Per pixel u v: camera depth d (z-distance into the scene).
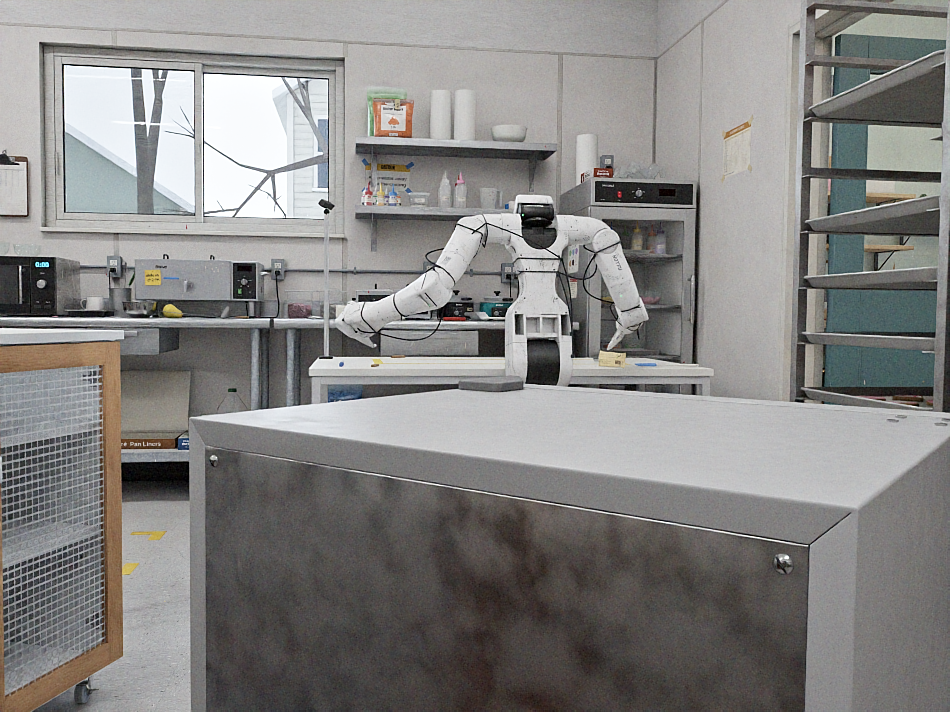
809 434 0.592
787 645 0.385
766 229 3.611
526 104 4.838
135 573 3.010
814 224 1.925
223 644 0.634
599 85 4.890
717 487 0.404
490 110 4.811
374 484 0.536
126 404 4.509
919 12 1.963
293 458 0.581
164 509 3.982
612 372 3.287
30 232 4.506
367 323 2.728
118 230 4.538
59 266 4.110
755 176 3.712
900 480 0.443
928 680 0.549
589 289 4.228
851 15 3.130
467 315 4.488
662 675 0.422
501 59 4.805
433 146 4.490
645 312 2.871
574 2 4.847
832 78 3.406
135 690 2.084
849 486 0.410
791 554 0.383
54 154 4.564
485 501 0.484
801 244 1.974
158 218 4.659
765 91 3.624
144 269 4.211
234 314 4.631
